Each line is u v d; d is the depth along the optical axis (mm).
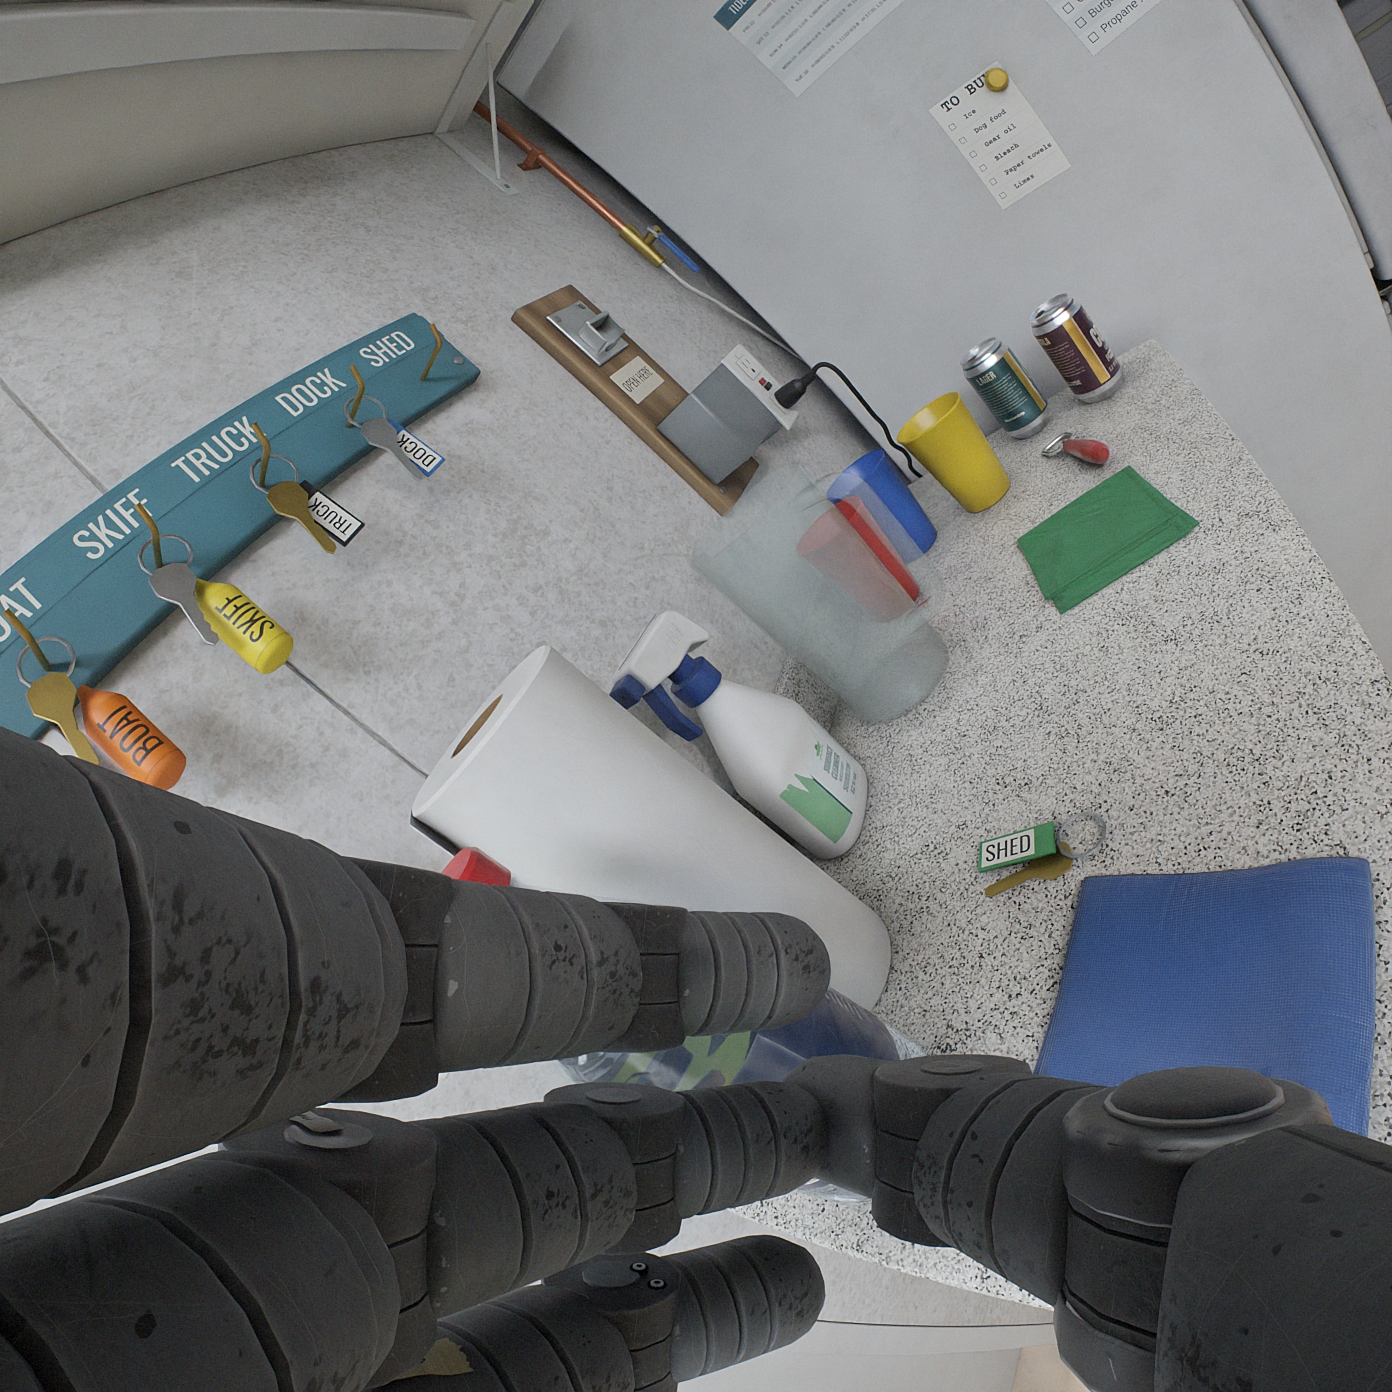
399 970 58
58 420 275
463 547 443
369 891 60
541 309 567
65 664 242
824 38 517
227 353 364
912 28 478
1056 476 581
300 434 370
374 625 381
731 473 658
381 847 338
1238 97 389
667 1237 84
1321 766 219
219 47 272
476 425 488
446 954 71
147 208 342
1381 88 834
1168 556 390
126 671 274
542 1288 80
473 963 72
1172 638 346
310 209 447
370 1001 51
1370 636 713
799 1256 97
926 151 578
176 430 327
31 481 258
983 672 483
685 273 815
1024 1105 76
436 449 456
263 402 357
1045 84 471
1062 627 440
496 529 467
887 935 373
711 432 584
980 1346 453
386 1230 51
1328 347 512
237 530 325
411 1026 63
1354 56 306
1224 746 273
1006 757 404
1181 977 215
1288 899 189
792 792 438
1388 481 566
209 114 328
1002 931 315
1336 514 635
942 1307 446
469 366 484
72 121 238
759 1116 103
